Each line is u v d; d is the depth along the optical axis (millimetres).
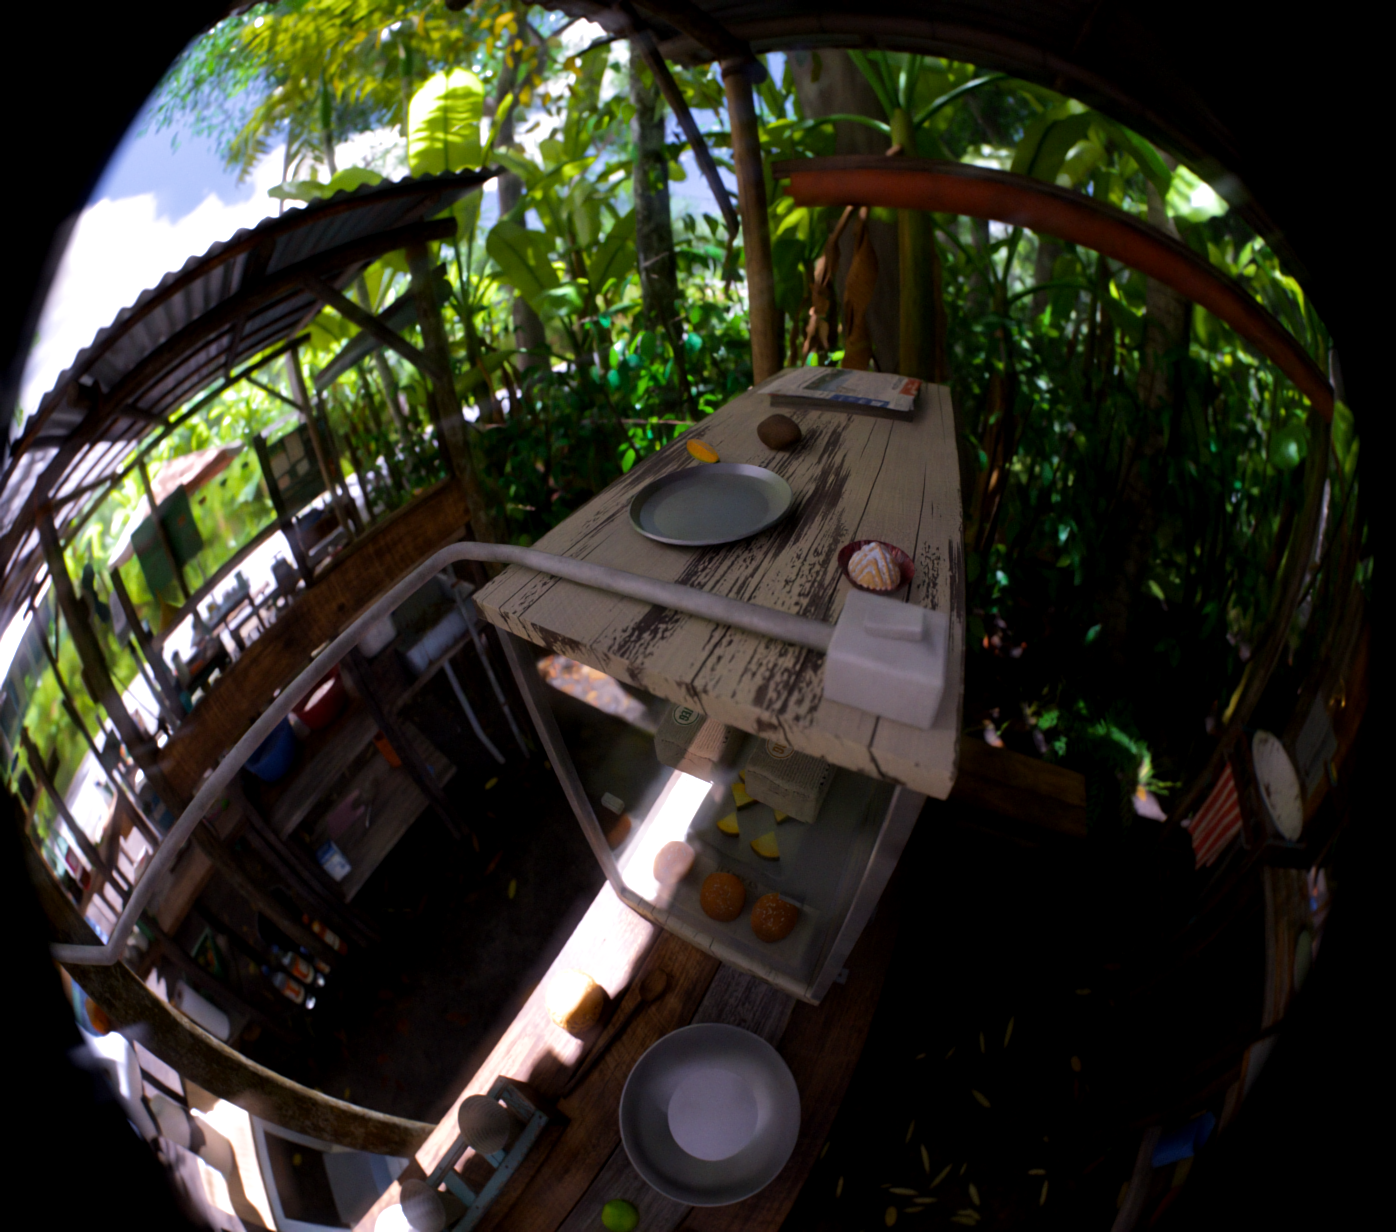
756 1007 581
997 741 1719
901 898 663
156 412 1015
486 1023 1203
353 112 3846
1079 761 1496
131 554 1761
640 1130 422
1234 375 2331
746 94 717
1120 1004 704
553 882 1647
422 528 1401
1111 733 1383
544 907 1566
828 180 794
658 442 2832
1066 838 982
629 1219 311
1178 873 887
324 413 2510
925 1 327
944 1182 585
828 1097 449
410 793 1693
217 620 2669
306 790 1175
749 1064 495
